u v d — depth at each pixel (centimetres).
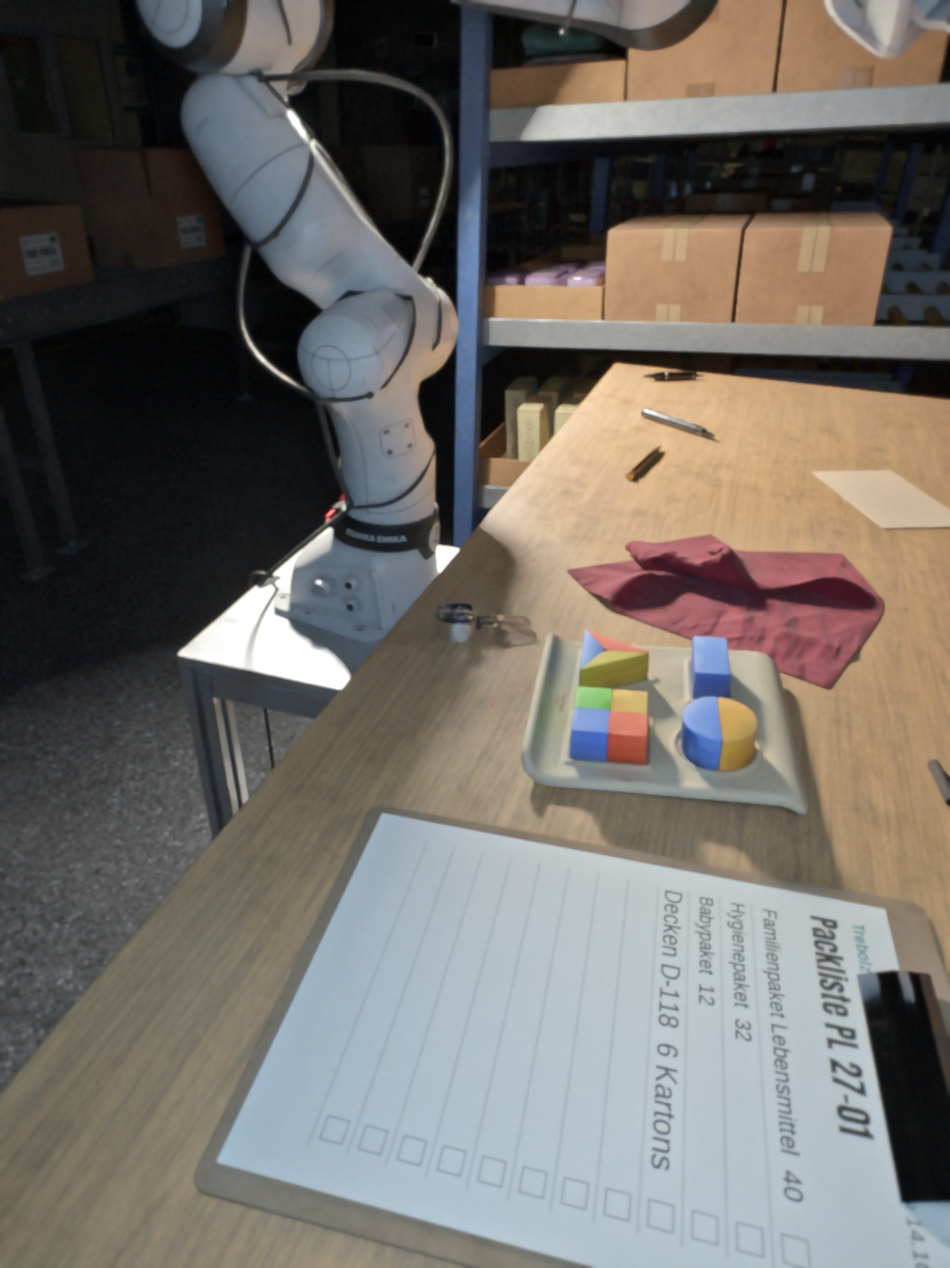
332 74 80.2
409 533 96.9
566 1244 31.8
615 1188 33.6
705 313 164.2
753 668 64.0
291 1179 33.5
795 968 42.8
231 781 106.6
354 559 99.1
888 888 48.2
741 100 143.9
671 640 71.1
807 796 54.7
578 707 56.6
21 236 245.6
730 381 147.7
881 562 85.7
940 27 59.9
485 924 44.5
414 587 101.0
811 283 155.7
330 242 84.0
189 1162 34.3
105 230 306.8
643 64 147.4
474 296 170.7
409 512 96.1
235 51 73.9
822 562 85.0
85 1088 36.8
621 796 54.1
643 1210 32.9
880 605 77.4
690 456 112.3
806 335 158.7
